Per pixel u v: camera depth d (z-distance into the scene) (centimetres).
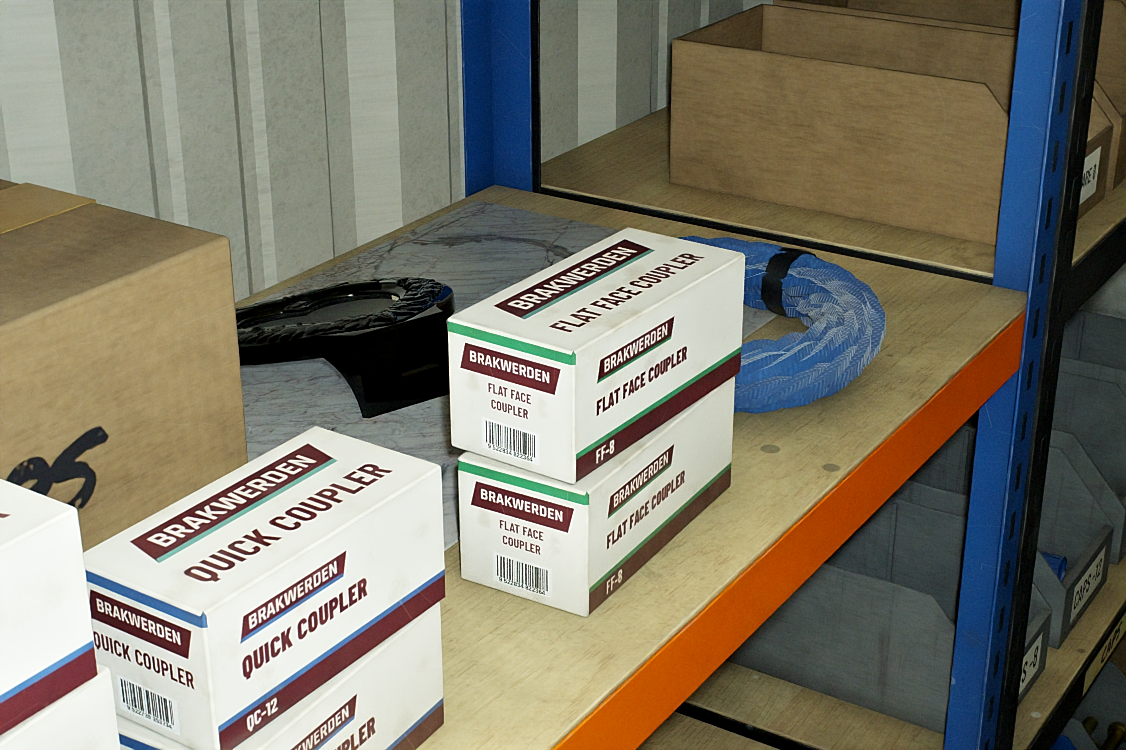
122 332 72.7
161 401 75.5
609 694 74.9
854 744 143.1
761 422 98.8
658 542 85.0
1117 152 135.5
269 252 118.8
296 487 66.0
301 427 97.8
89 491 73.1
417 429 97.5
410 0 125.4
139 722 62.1
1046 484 166.2
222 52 110.5
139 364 73.9
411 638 68.6
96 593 60.9
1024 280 117.2
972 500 125.2
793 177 132.3
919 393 102.3
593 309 79.6
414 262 121.8
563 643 78.1
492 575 82.0
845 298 105.1
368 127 126.8
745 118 132.8
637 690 76.6
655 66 158.3
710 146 135.3
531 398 77.4
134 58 104.3
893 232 127.9
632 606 80.9
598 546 79.3
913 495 158.5
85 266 73.4
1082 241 126.1
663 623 79.6
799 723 145.7
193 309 75.9
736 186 135.3
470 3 130.9
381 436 96.7
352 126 126.4
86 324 70.9
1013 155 114.6
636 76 155.0
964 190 125.1
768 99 131.2
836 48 142.8
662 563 84.5
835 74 127.5
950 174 125.3
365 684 66.3
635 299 80.7
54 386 70.2
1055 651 155.6
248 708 61.0
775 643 150.6
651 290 81.7
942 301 115.5
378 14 123.8
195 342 76.5
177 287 74.8
